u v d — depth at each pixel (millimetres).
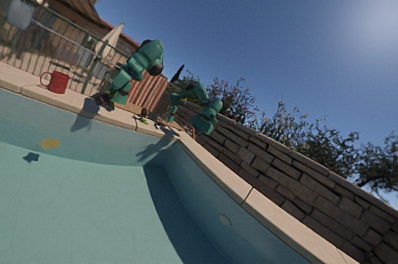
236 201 389
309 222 458
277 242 218
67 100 252
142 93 1688
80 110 294
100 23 2352
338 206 360
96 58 938
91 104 378
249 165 1020
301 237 201
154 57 363
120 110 576
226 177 527
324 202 447
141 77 855
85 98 380
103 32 2836
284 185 728
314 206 492
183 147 716
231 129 1294
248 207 347
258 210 323
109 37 1937
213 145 1390
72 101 275
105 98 298
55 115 217
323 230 356
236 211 369
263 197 464
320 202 469
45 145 128
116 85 285
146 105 1826
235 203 387
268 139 957
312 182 574
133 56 313
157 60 441
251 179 949
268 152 977
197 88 893
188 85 966
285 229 238
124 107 771
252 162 1016
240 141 1173
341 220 299
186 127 616
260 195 475
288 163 774
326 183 489
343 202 342
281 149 845
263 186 847
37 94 143
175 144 784
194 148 745
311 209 500
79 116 297
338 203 372
